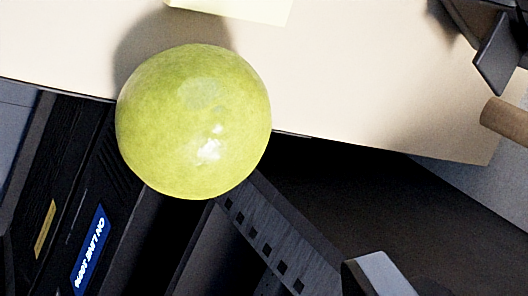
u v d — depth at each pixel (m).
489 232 0.480
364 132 0.359
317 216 0.315
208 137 0.149
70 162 0.686
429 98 0.415
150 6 0.197
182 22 0.211
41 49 0.173
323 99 0.307
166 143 0.148
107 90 0.198
